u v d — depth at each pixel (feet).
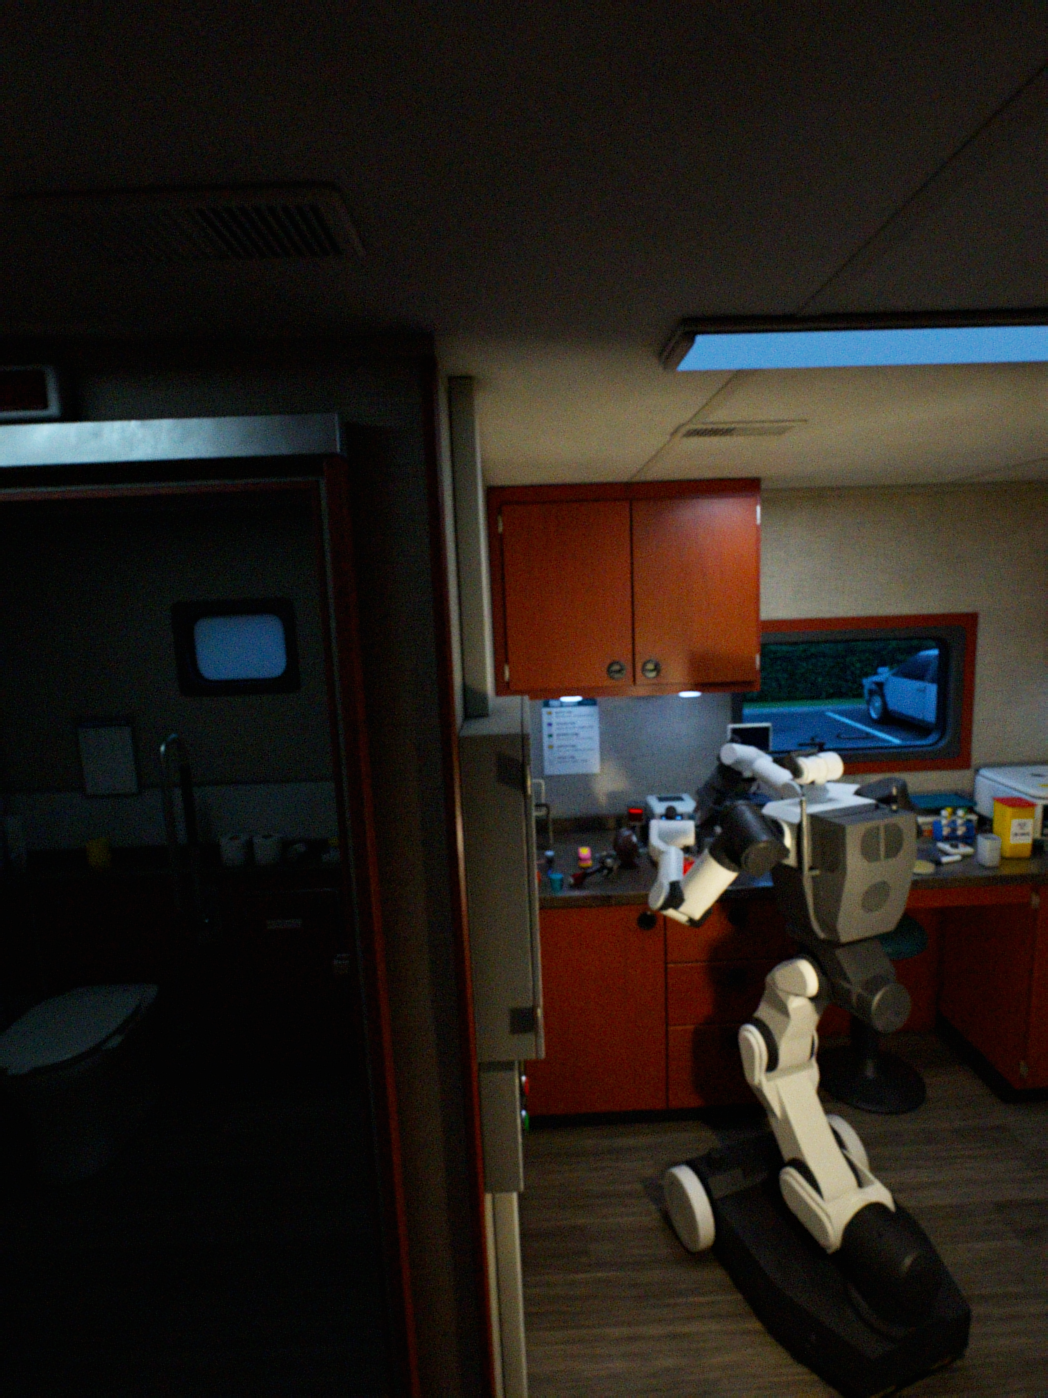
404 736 3.346
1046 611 9.175
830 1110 8.334
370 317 2.883
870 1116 8.217
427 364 3.097
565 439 5.444
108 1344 5.921
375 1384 5.583
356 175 1.898
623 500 7.824
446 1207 3.715
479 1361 3.858
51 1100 7.393
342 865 3.426
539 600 7.890
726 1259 6.385
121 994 8.412
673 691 8.147
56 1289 6.422
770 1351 5.731
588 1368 5.654
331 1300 6.275
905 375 4.017
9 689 8.960
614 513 7.775
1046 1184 7.200
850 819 5.286
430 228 2.194
